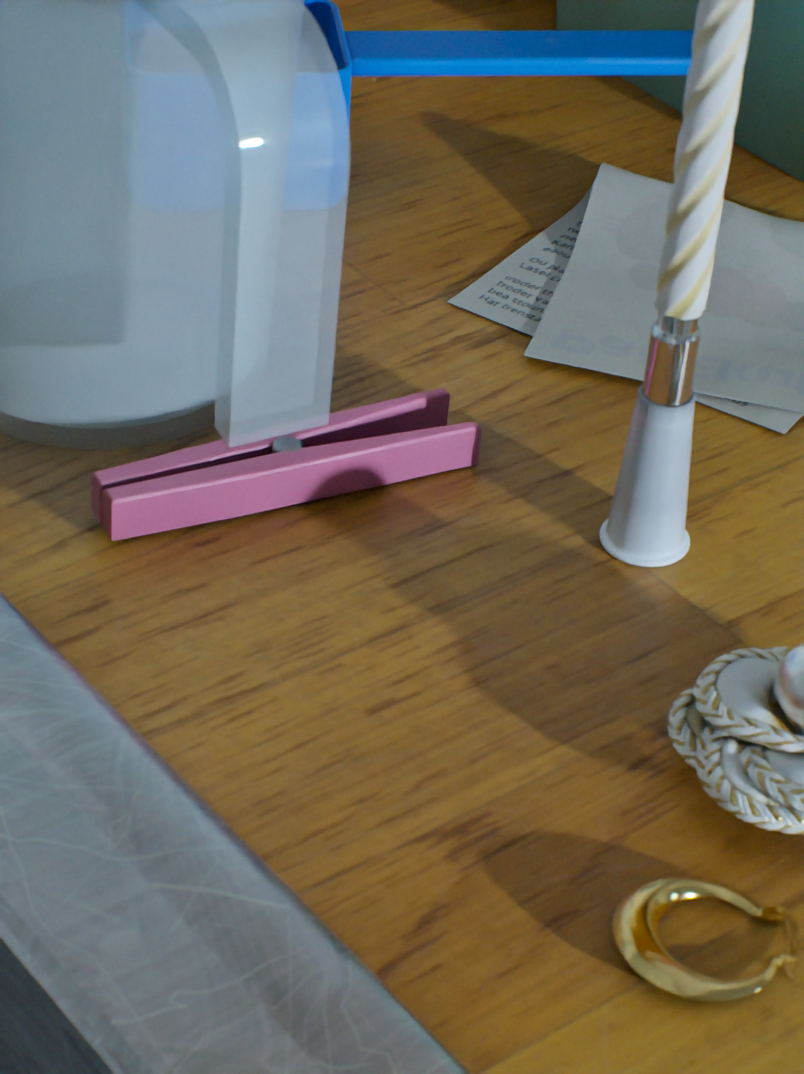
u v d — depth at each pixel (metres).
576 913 0.354
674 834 0.369
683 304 0.395
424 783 0.375
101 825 0.359
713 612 0.415
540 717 0.390
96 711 0.378
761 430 0.461
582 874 0.361
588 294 0.497
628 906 0.349
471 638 0.405
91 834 0.358
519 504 0.437
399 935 0.349
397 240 0.513
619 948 0.345
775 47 0.535
